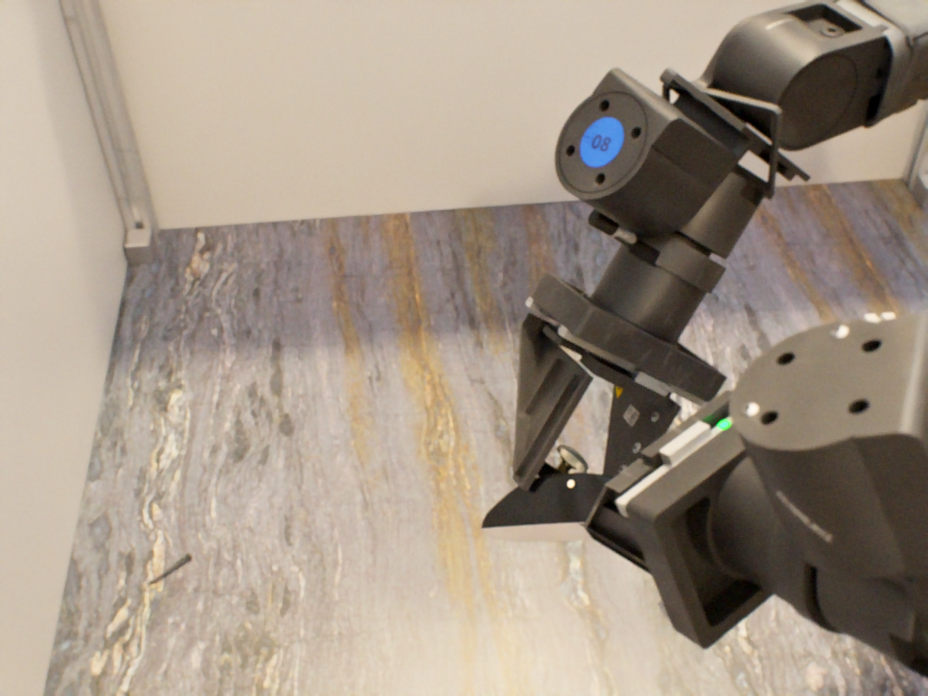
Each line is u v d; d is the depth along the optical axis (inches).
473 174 49.90
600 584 36.69
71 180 41.36
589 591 36.51
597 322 23.65
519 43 45.63
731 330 45.08
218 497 39.59
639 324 24.56
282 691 34.21
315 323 45.90
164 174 48.52
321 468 40.43
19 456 33.81
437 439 41.30
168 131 47.07
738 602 18.69
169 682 34.51
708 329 45.15
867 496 13.51
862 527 13.79
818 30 24.08
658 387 24.74
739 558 17.46
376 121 47.59
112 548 38.13
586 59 46.40
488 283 47.44
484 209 51.08
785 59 22.93
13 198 35.00
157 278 48.13
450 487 39.69
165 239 50.03
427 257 48.74
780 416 13.95
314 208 50.44
